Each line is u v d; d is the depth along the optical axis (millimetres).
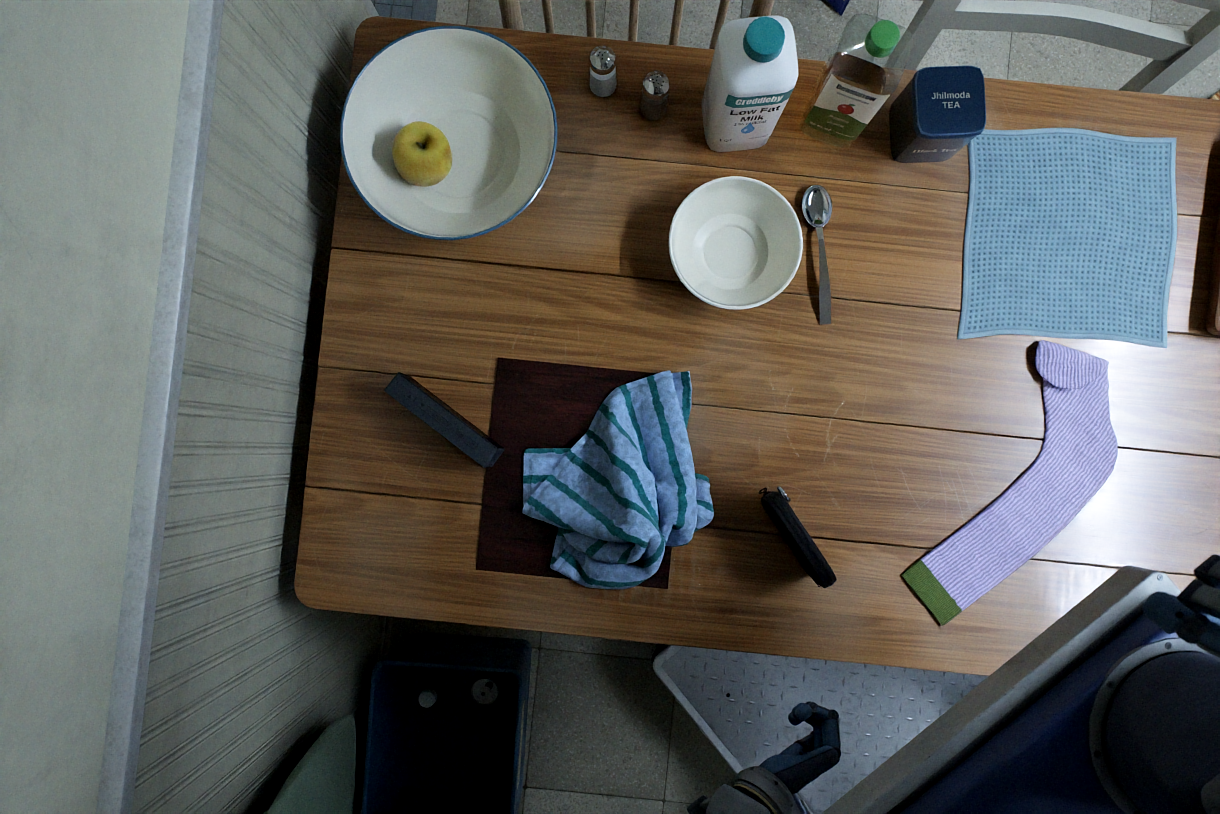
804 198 1128
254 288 984
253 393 1010
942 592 1116
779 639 1121
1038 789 698
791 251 1093
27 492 635
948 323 1131
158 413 778
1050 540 1120
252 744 1114
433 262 1133
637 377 1127
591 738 1861
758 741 1680
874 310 1131
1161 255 1132
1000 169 1135
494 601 1122
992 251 1132
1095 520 1125
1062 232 1133
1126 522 1125
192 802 958
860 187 1136
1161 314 1130
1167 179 1134
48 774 695
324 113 1143
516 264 1133
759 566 1123
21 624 644
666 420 1099
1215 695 638
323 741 1231
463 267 1133
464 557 1123
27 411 626
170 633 869
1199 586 460
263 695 1135
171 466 838
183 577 885
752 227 1124
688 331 1131
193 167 786
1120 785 689
